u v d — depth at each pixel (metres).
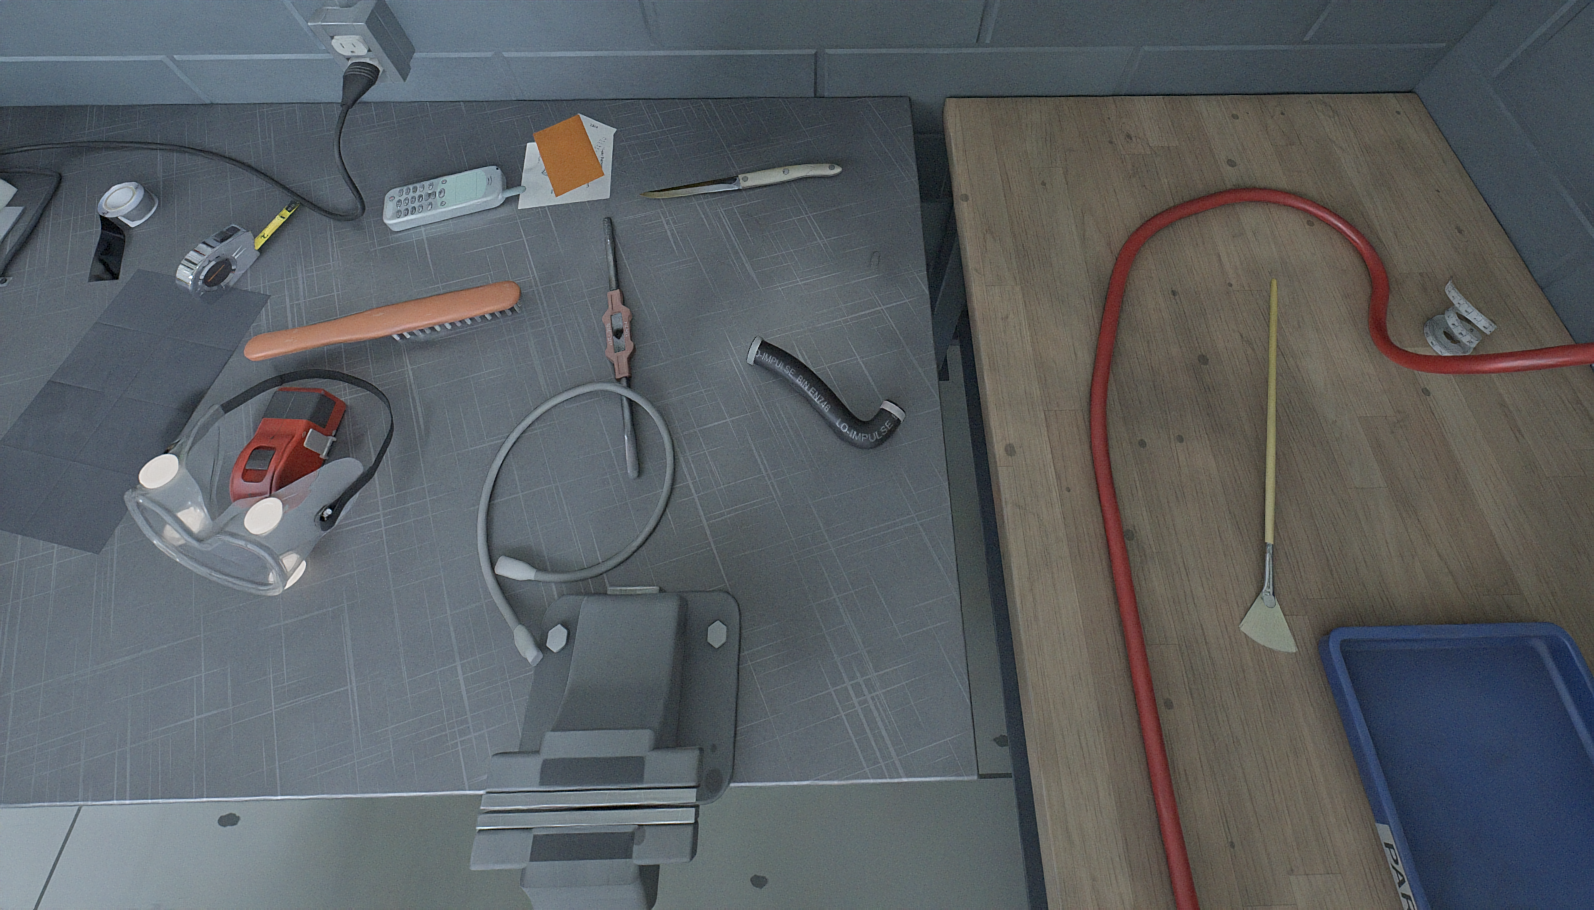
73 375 0.795
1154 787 0.596
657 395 0.789
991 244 0.901
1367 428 0.775
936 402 0.787
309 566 0.692
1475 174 0.962
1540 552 0.707
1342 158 0.982
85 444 0.754
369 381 0.795
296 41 0.934
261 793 0.597
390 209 0.898
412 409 0.778
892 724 0.626
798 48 0.970
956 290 1.318
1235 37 0.964
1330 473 0.748
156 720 0.624
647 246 0.895
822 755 0.614
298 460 0.708
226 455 0.749
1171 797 0.589
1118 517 0.710
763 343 0.802
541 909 0.503
